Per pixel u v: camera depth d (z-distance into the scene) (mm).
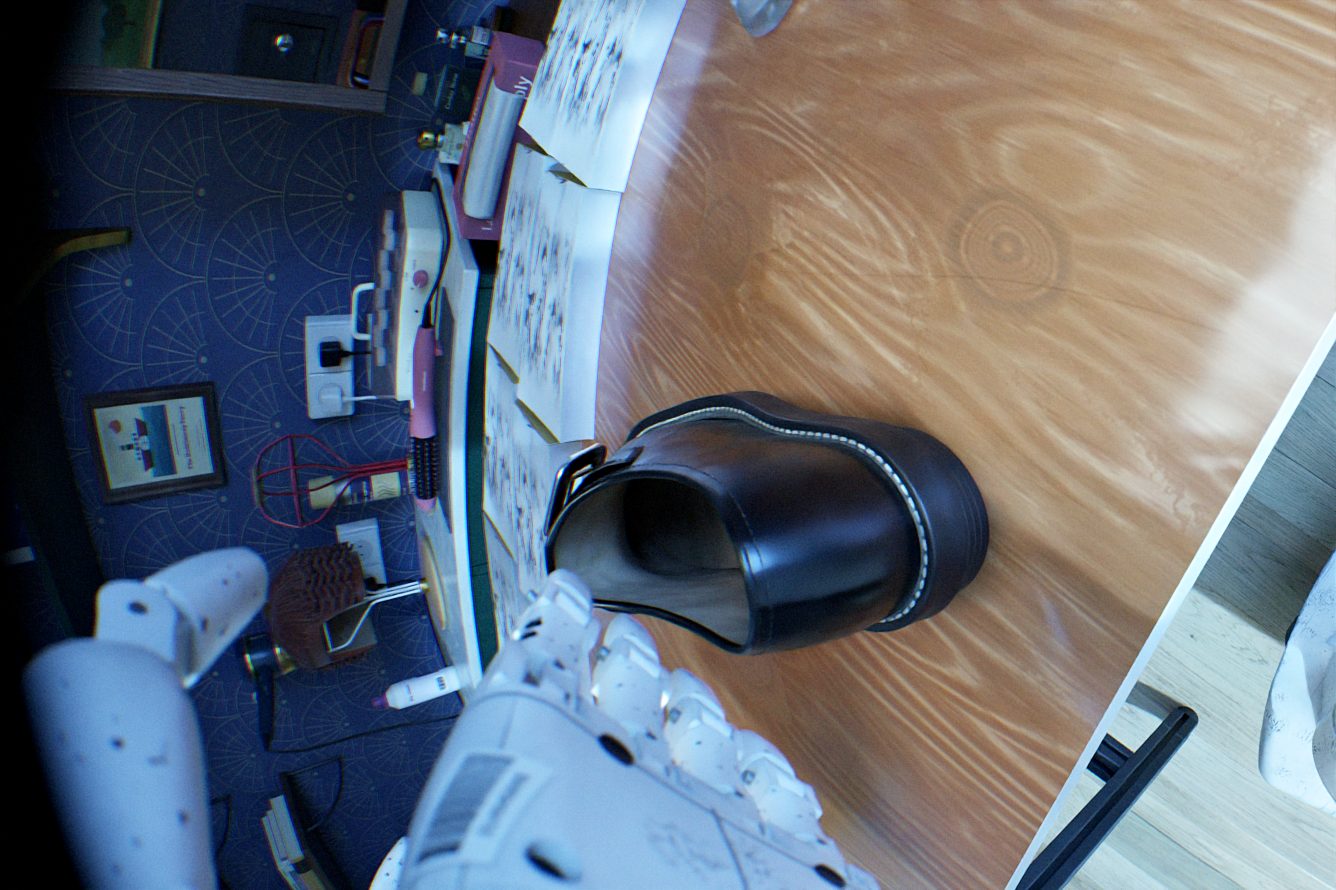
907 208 248
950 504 225
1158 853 1194
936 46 239
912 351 252
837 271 261
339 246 427
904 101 245
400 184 496
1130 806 881
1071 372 233
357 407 535
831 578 179
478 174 418
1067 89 224
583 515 197
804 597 171
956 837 277
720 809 75
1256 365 215
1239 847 1144
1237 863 1150
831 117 257
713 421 253
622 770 59
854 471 204
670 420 283
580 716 61
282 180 296
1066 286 231
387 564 651
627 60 277
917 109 243
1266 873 1136
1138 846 1205
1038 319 235
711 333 293
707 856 58
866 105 251
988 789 266
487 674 57
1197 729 1138
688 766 94
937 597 224
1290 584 1066
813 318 268
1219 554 1093
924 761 276
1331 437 1028
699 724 106
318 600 403
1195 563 234
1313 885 1113
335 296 445
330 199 387
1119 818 837
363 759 600
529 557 369
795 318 271
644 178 310
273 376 361
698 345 298
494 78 397
